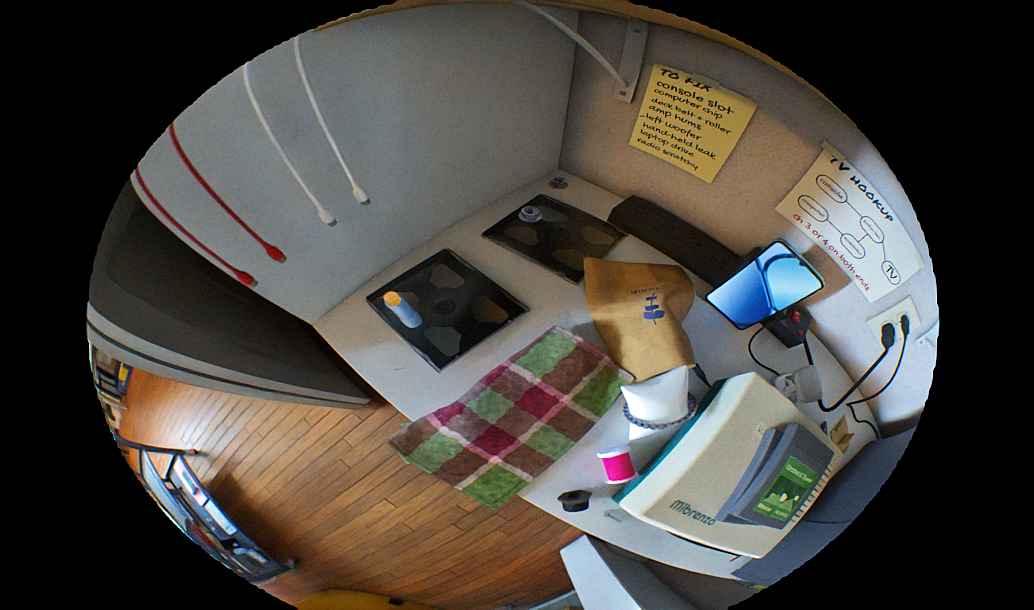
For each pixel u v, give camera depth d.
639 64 0.188
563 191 0.446
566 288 0.375
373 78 0.141
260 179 0.160
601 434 0.307
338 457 0.960
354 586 0.650
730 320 0.357
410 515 0.877
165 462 0.767
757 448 0.217
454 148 0.287
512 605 0.657
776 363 0.335
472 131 0.278
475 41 0.145
